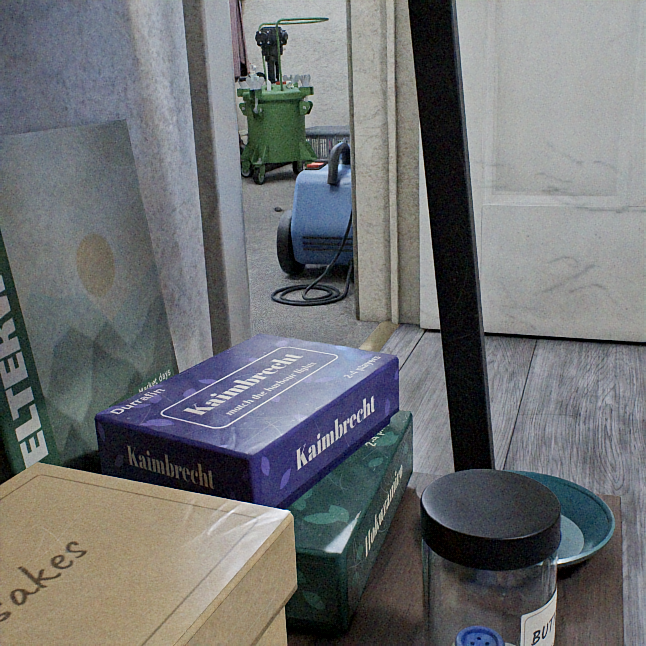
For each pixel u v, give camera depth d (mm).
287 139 3321
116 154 515
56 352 451
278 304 1658
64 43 470
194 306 641
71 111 480
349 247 1758
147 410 429
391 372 486
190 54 605
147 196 565
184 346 629
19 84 436
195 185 631
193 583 273
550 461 974
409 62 1363
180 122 603
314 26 4064
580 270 1330
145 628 252
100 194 497
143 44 549
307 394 441
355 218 1481
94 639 248
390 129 1394
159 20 567
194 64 606
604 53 1228
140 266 534
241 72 3950
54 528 309
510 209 1337
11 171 425
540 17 1241
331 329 1489
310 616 387
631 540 810
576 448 1003
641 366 1254
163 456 405
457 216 489
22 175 433
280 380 462
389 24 1343
